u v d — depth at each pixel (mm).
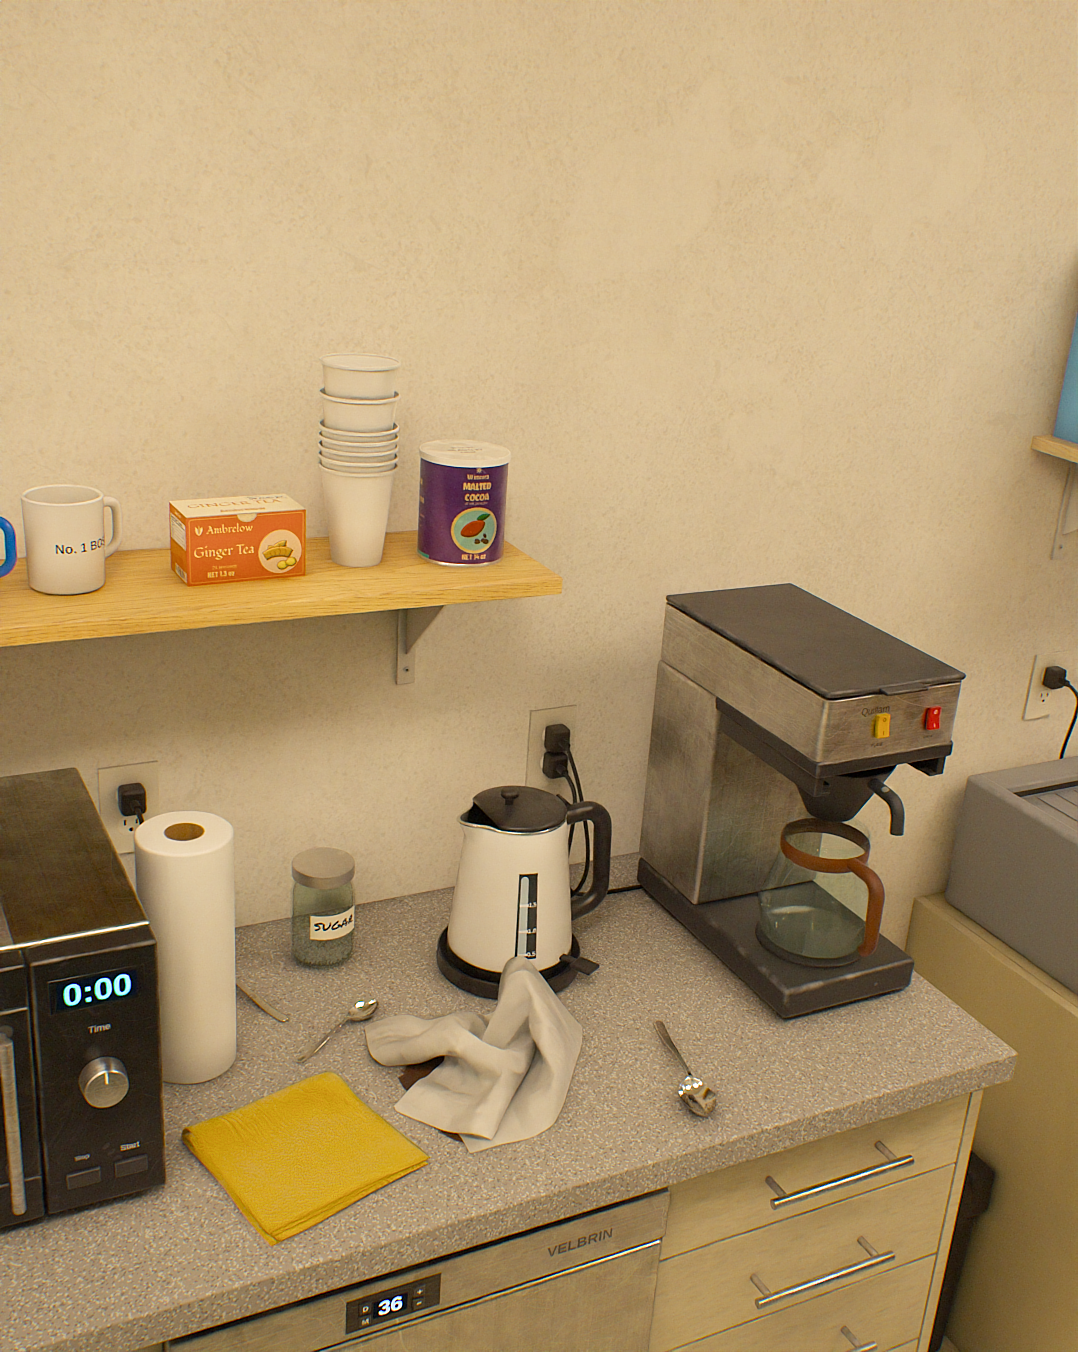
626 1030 1751
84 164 1497
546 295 1784
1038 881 2286
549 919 1786
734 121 1815
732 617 1840
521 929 1771
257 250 1607
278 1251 1383
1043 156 2053
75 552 1486
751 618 1842
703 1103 1628
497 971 1788
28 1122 1339
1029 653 2409
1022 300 2130
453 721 1945
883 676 1684
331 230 1636
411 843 1985
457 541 1673
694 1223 1666
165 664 1732
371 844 1956
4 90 1440
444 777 1970
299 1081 1619
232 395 1652
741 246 1883
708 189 1832
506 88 1669
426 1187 1478
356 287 1673
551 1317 1578
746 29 1777
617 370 1866
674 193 1813
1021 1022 2297
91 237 1525
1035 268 2119
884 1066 1721
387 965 1844
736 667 1780
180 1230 1400
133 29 1473
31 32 1433
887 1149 1753
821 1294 1833
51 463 1589
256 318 1634
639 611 2018
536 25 1658
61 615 1449
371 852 1960
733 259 1885
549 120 1706
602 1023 1761
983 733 2428
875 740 1682
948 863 2506
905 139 1938
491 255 1733
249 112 1552
